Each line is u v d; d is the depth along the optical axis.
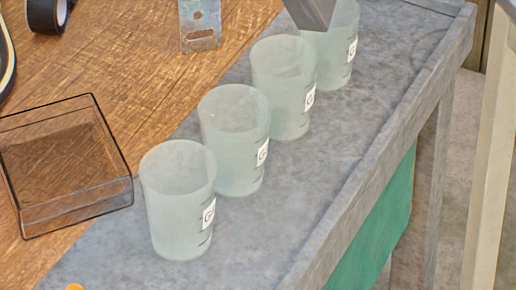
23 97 0.929
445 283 1.948
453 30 0.985
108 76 0.952
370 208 0.867
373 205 0.873
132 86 0.942
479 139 1.224
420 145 1.064
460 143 2.243
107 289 0.764
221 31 0.978
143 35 1.001
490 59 1.168
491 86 1.176
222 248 0.794
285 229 0.809
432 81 0.941
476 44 2.399
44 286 0.766
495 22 1.145
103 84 0.944
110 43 0.991
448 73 0.984
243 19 1.021
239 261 0.784
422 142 1.061
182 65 0.965
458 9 1.018
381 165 0.867
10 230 0.807
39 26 0.982
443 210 2.091
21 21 1.017
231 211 0.824
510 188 2.140
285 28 1.011
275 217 0.819
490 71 1.172
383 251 1.012
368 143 0.885
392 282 1.168
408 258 1.140
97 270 0.777
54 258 0.785
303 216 0.820
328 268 0.806
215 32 0.975
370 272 0.990
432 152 1.060
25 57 0.973
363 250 0.952
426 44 0.991
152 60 0.971
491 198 1.240
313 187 0.844
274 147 0.881
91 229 0.809
